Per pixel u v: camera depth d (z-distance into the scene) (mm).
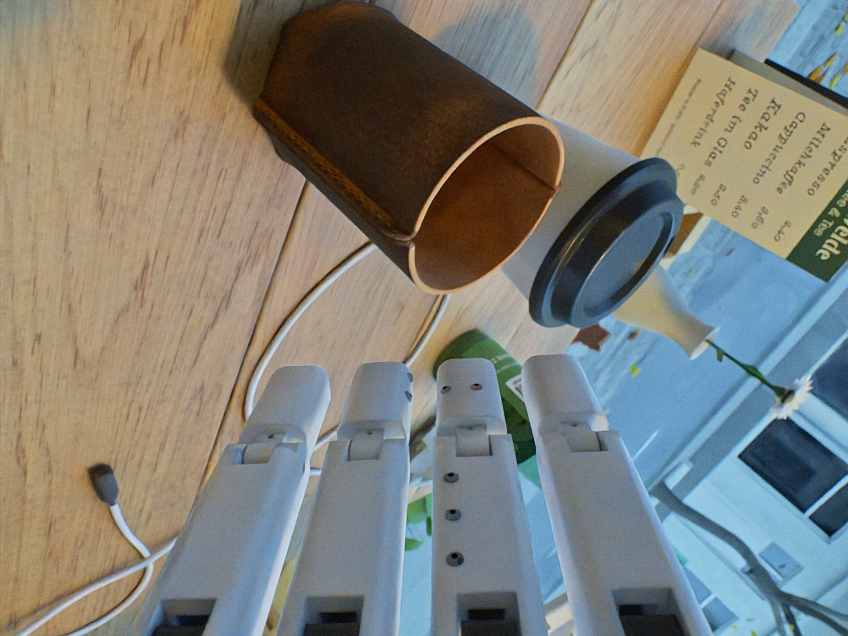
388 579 86
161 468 368
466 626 79
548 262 263
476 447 115
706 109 469
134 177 237
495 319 538
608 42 379
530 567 86
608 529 91
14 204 215
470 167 268
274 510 101
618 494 98
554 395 128
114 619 450
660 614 83
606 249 257
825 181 440
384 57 217
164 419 341
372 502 100
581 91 395
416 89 206
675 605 79
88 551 375
